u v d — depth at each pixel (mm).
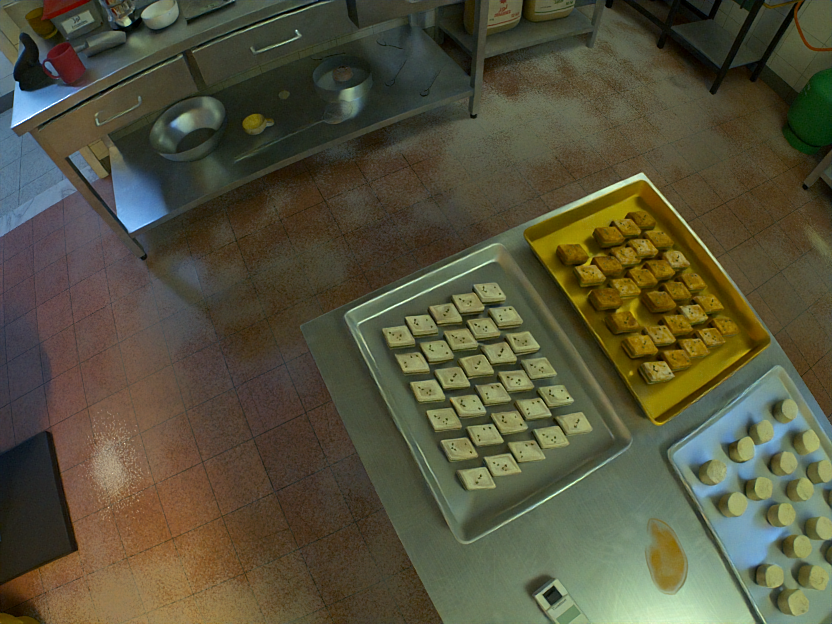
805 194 1975
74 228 1992
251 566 1403
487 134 2116
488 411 735
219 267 1861
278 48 1370
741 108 2227
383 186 2001
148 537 1435
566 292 778
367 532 1446
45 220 2029
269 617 1336
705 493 666
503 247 817
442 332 791
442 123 2151
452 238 1882
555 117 2161
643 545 642
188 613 1333
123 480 1515
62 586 1349
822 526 600
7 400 1641
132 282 1849
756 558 616
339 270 1836
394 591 1369
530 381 724
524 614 612
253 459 1547
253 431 1587
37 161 2223
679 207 1932
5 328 1783
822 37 1905
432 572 641
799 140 2059
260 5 1249
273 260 1865
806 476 662
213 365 1689
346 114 1947
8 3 1295
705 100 2241
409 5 1443
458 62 2349
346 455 1549
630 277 803
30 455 1497
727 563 619
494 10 2067
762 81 2346
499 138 2104
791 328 1683
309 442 1568
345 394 753
